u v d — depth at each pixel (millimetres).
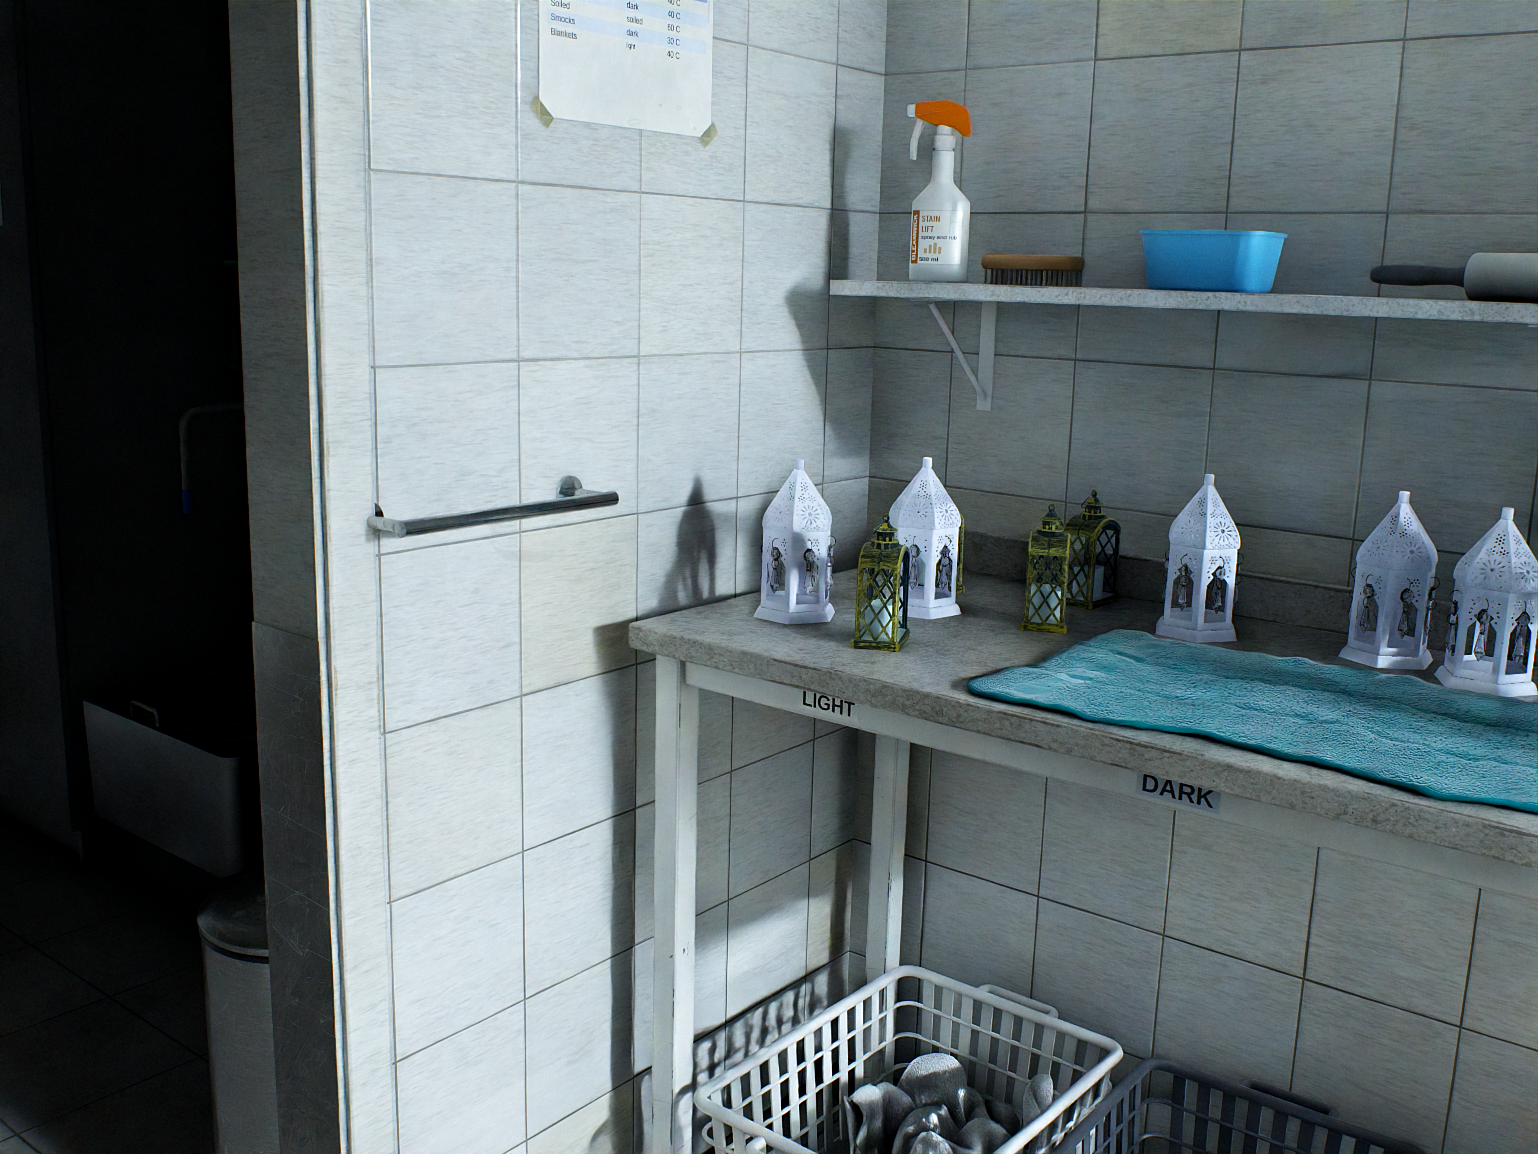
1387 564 1645
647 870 1972
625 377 1799
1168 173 1886
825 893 2331
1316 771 1297
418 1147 1713
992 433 2105
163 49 3013
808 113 2006
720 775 2069
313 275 1430
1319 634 1814
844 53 2049
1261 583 1870
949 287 1852
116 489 3077
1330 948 1896
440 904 1685
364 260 1461
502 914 1767
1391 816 1232
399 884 1632
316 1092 1630
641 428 1835
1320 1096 1933
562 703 1796
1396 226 1720
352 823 1553
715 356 1927
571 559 1772
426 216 1528
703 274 1884
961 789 2227
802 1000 2325
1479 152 1651
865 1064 2335
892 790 2223
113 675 3133
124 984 2629
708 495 1958
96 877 3082
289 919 1612
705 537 1965
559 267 1686
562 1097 1903
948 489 2165
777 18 1925
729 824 2103
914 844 2298
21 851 3203
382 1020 1626
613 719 1874
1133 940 2078
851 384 2181
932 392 2159
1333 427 1800
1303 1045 1938
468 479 1626
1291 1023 1945
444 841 1676
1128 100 1905
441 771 1657
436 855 1670
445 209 1546
